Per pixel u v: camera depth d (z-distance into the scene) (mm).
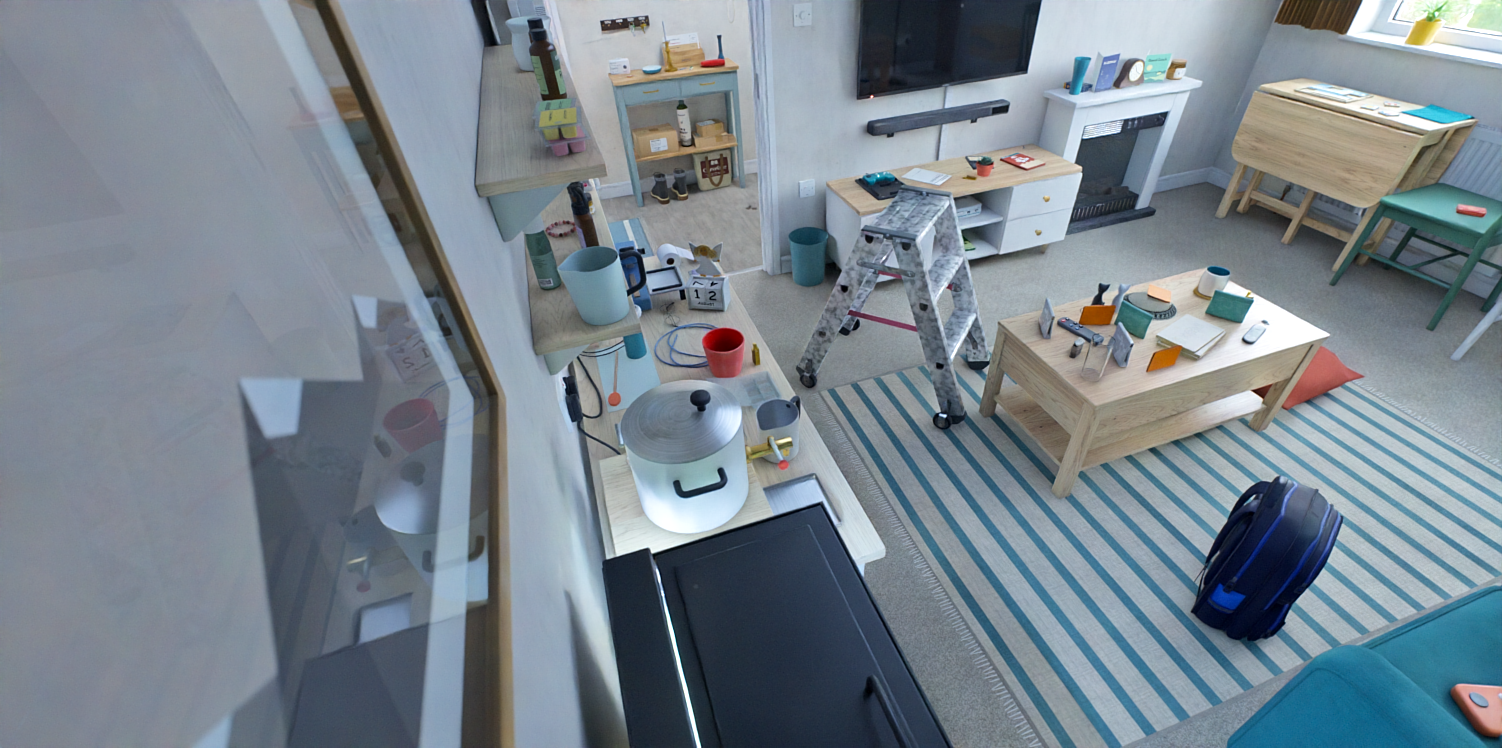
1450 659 1293
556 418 1121
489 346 683
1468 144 2874
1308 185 3201
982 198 3367
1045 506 2173
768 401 1326
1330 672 1142
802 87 2931
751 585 761
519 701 456
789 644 701
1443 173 2956
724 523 1049
